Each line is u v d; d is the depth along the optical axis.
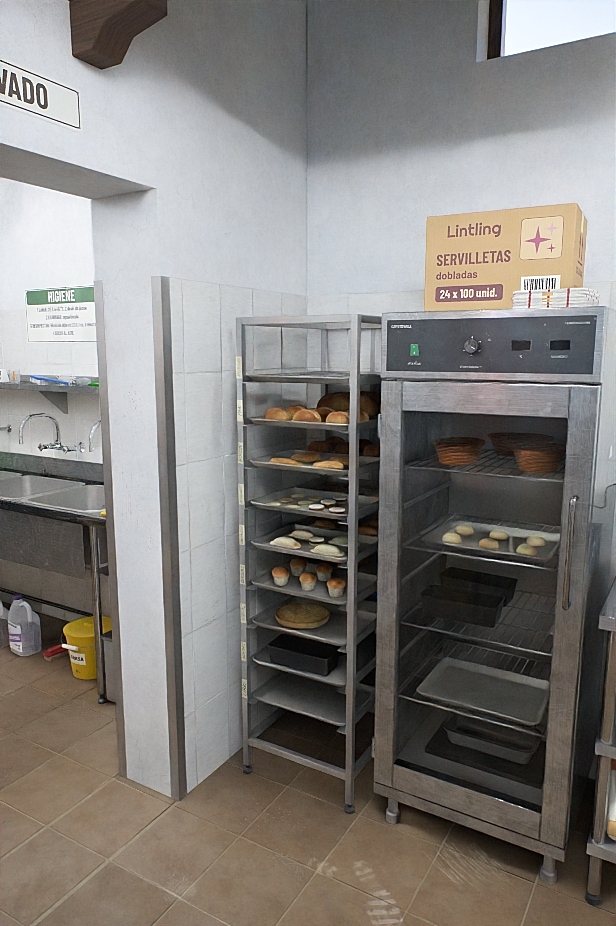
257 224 2.517
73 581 3.935
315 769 2.596
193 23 2.129
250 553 2.666
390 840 2.221
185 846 2.194
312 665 2.403
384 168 2.604
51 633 3.845
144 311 2.153
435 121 2.478
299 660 2.425
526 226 1.949
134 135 1.959
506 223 1.973
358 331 2.069
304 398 2.919
